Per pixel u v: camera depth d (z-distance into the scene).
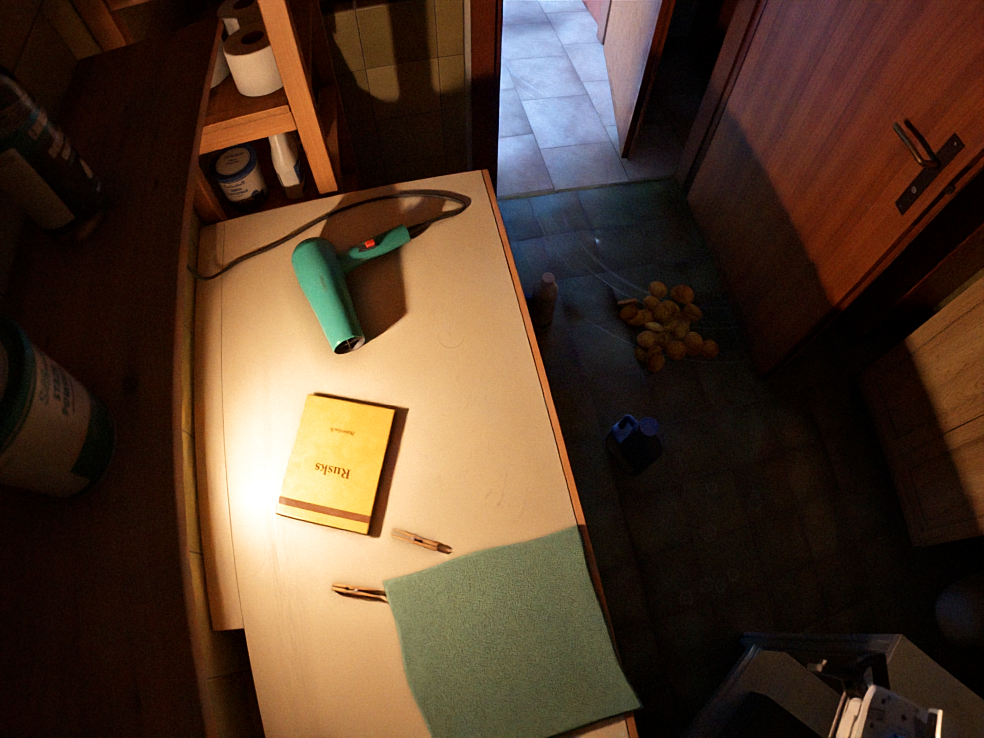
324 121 1.294
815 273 1.478
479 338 0.962
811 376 1.932
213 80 0.894
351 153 1.602
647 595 1.627
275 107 0.879
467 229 1.053
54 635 0.322
